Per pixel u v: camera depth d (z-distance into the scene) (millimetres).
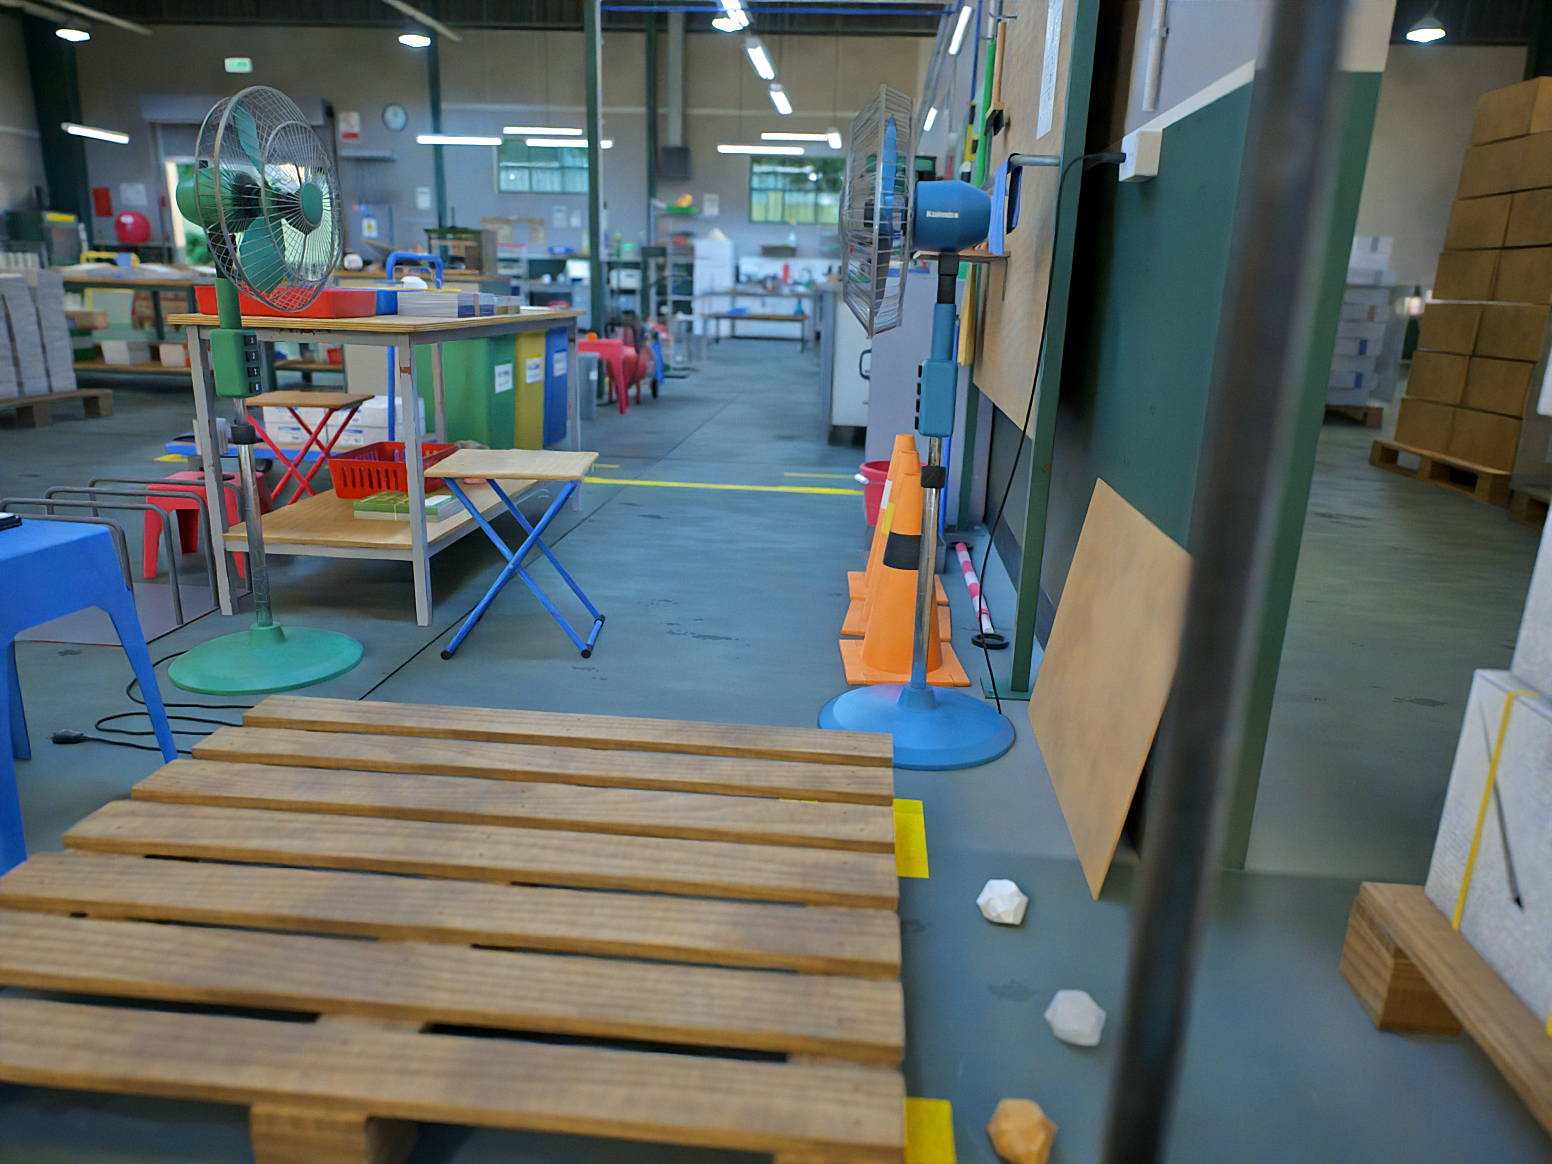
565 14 15770
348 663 2353
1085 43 1971
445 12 15893
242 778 1544
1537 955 1118
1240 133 1380
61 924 1191
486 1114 951
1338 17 411
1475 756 1246
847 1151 929
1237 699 495
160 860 1325
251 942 1171
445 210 16547
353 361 6411
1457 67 14907
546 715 1800
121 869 1303
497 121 16171
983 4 5283
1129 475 1864
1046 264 2243
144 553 2989
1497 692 1210
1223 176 1439
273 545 2638
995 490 3757
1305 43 414
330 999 1088
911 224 1798
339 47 16062
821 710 2181
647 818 1468
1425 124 15140
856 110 15709
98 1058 993
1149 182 1834
